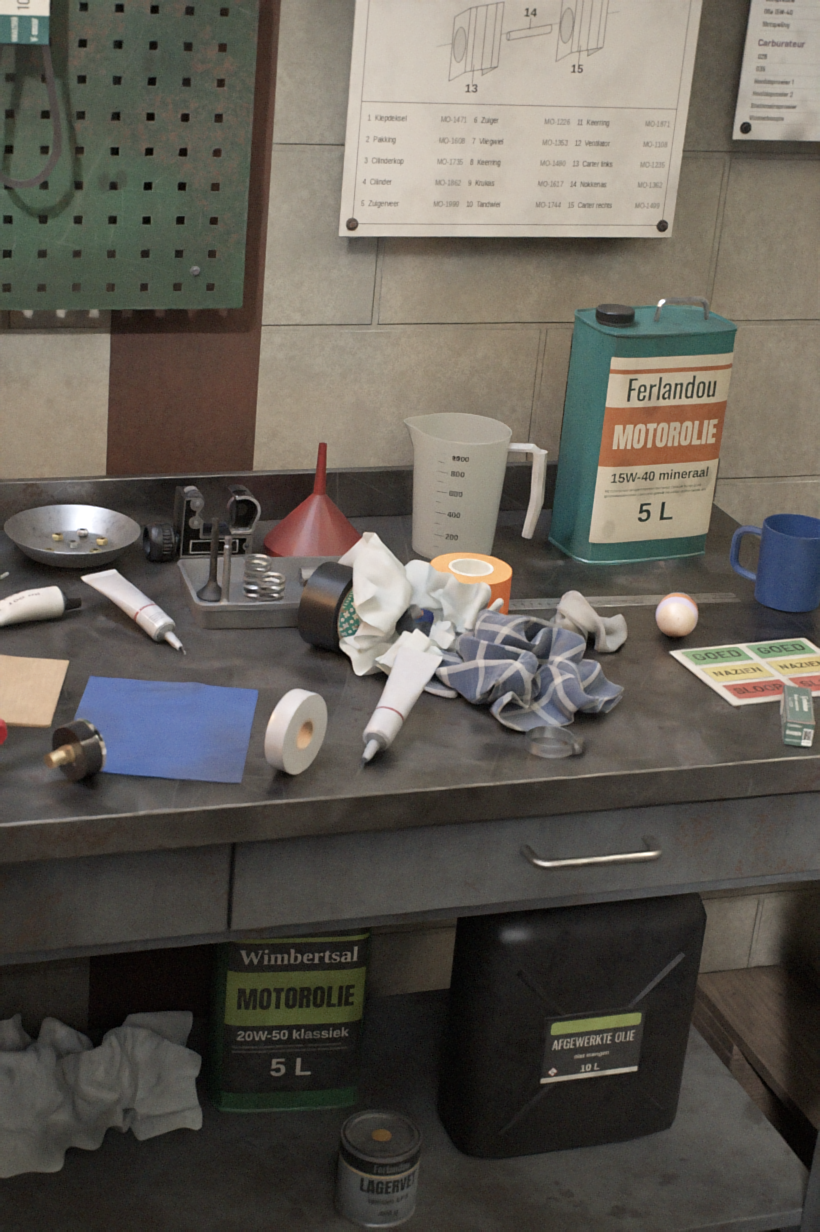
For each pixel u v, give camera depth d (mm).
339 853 2059
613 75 2569
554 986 2476
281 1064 2585
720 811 2187
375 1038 2769
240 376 2623
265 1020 2557
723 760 2127
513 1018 2479
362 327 2648
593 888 2173
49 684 2150
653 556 2607
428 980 3065
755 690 2276
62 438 2580
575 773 2074
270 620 2327
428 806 2029
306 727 2031
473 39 2496
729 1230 2496
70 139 2376
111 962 2885
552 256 2693
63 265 2427
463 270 2662
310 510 2515
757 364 2848
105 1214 2412
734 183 2735
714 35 2648
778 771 2146
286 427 2667
